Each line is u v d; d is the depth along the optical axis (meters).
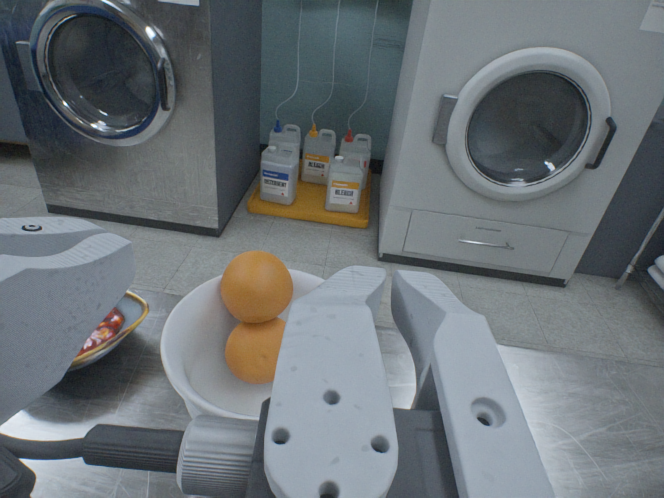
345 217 2.219
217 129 1.786
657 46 1.407
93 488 0.256
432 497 0.053
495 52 1.475
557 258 1.894
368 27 2.373
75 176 1.936
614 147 1.603
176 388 0.236
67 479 0.258
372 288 0.090
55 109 1.717
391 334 0.390
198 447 0.060
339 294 0.085
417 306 0.093
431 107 1.600
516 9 1.398
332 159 2.204
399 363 0.362
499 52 1.473
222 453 0.060
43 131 1.830
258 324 0.301
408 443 0.058
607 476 0.294
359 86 2.551
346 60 2.480
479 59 1.493
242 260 0.290
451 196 1.787
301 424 0.052
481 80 1.485
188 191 1.914
